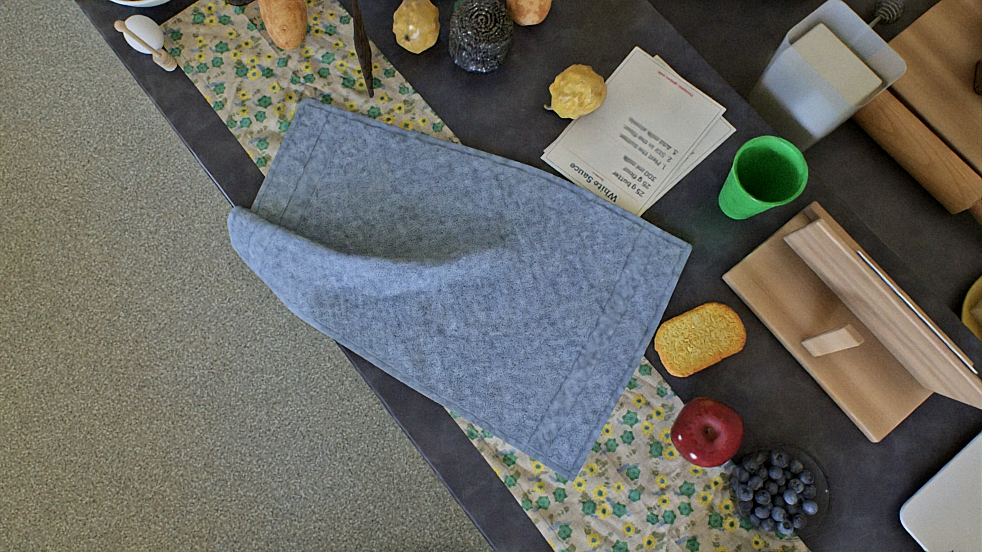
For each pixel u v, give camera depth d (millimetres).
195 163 1966
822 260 760
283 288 864
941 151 945
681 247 865
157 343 1850
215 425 1801
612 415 821
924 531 775
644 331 841
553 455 807
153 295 1879
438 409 823
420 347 835
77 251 1908
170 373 1832
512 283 853
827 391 821
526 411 818
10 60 2039
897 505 799
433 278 842
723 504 798
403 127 904
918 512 780
